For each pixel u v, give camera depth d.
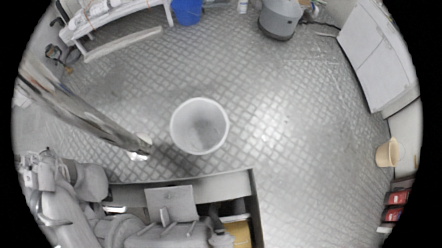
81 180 0.733
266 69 1.340
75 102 0.447
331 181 1.076
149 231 0.865
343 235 0.910
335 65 1.386
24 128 1.198
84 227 0.370
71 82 1.355
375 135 1.171
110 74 1.350
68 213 0.331
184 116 1.049
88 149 1.151
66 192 0.411
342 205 1.006
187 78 1.315
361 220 0.929
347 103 1.265
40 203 0.285
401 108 0.863
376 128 1.192
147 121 1.218
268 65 1.353
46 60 0.997
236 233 1.278
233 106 1.248
